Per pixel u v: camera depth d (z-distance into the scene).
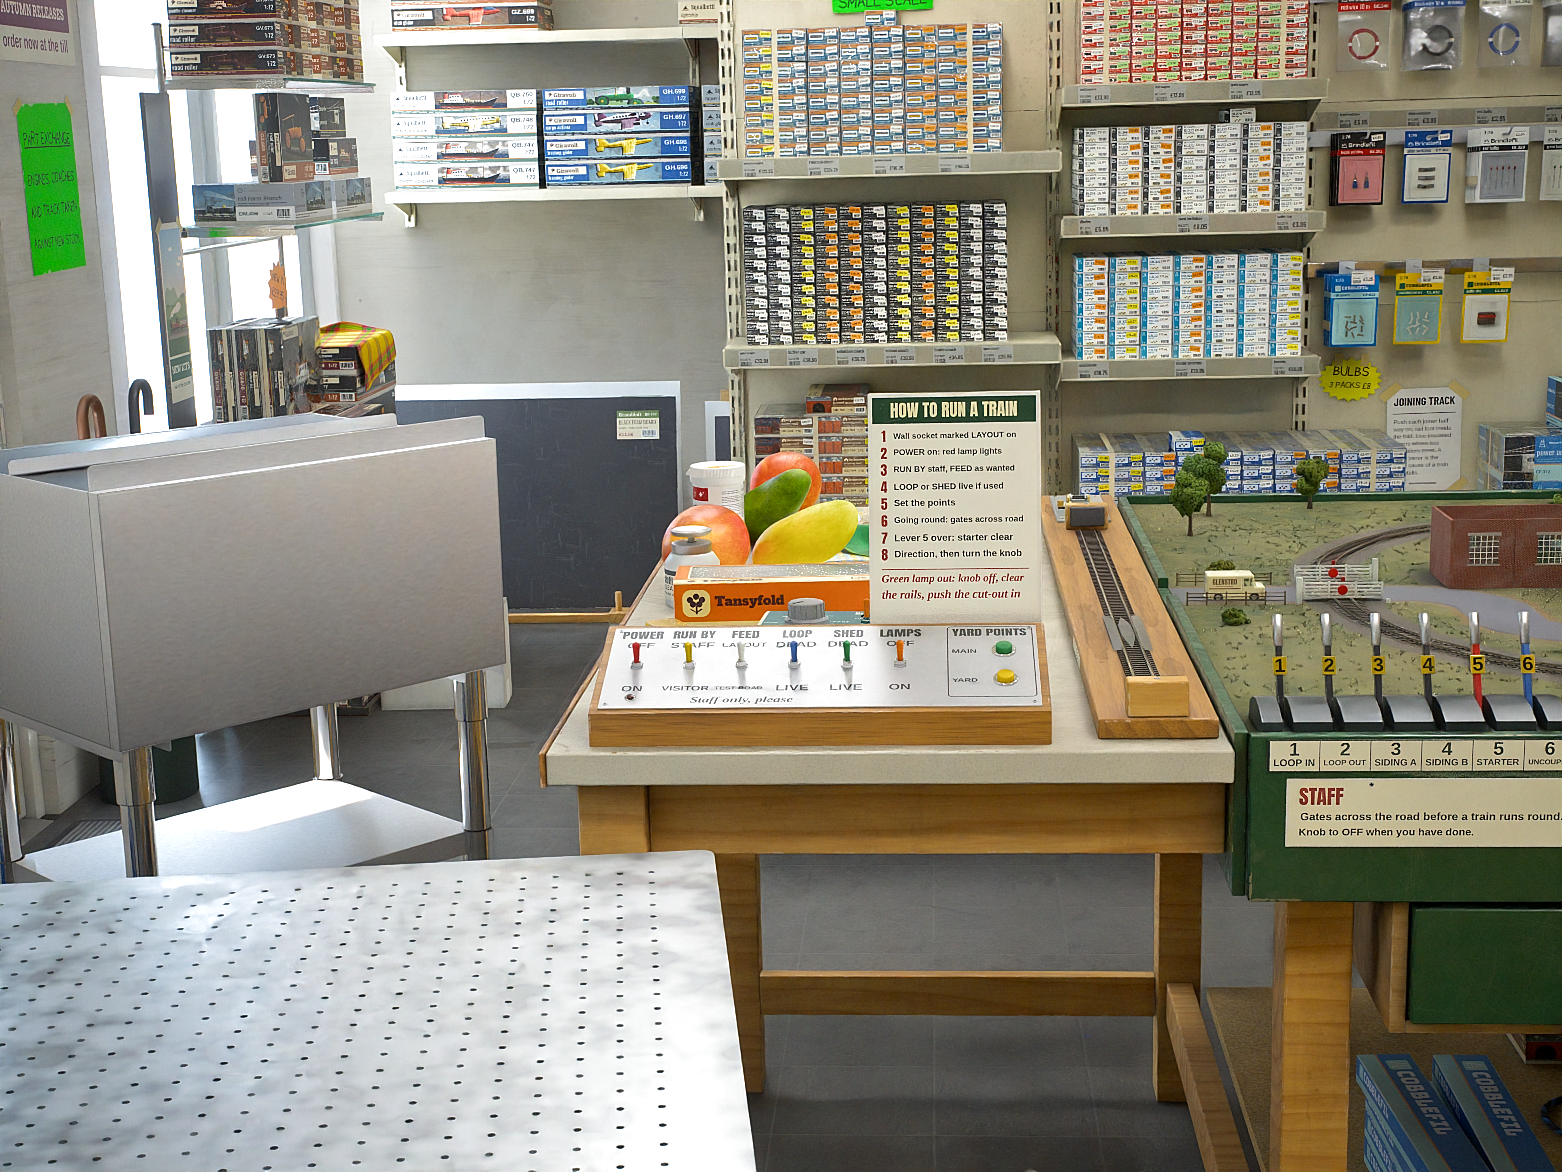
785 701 1.897
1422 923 1.868
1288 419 4.493
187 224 5.662
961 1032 3.359
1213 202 4.217
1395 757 1.838
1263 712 1.881
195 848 3.182
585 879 1.717
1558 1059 2.734
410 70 6.572
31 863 3.132
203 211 5.071
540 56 6.538
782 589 2.285
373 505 2.992
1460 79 4.331
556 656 5.828
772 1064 3.261
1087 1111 3.083
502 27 6.233
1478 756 1.833
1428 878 1.860
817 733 1.887
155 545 2.768
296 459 2.923
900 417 2.014
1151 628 2.214
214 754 4.981
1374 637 1.911
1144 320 4.273
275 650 2.913
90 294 4.760
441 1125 1.298
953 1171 2.916
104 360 4.835
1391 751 1.837
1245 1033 2.848
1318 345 4.458
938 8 4.366
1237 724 1.880
